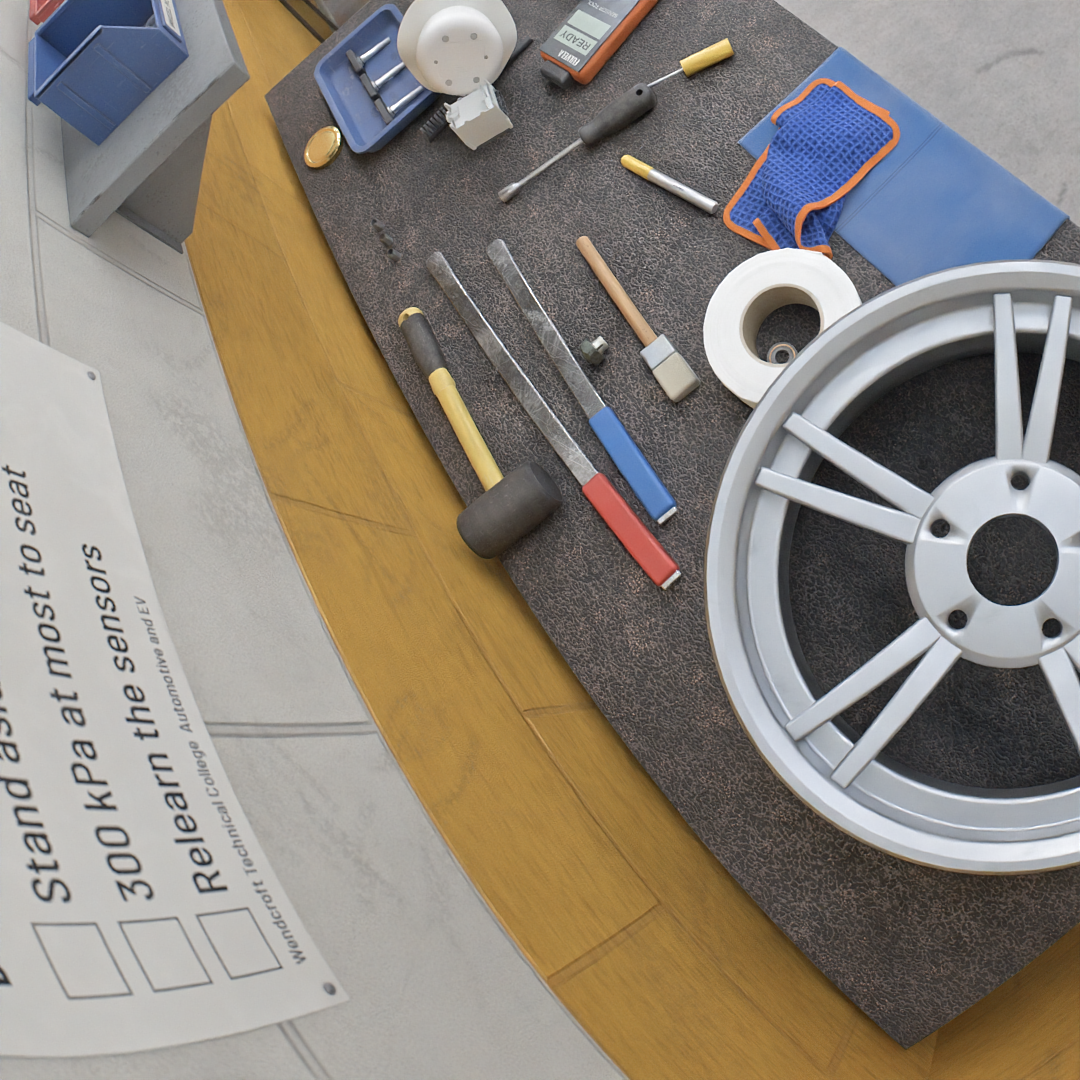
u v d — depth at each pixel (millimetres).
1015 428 567
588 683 666
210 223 802
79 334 462
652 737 624
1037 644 476
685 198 936
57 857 162
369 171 1109
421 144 1110
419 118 1139
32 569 281
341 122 1138
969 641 491
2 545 273
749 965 442
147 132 568
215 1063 124
